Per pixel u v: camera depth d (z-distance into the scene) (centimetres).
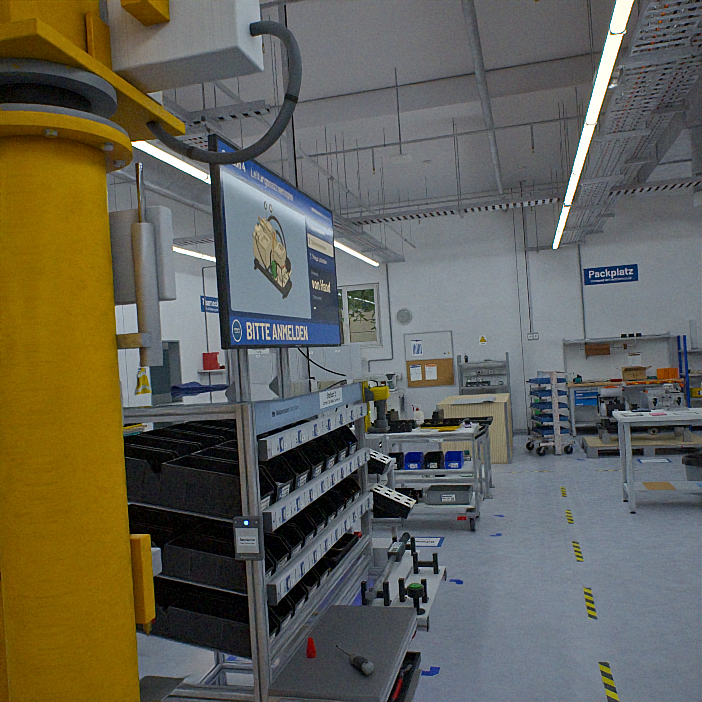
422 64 671.6
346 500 277.6
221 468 205.7
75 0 136.9
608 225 1190.2
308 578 237.5
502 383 1201.3
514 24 600.1
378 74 688.7
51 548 123.4
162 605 207.5
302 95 730.8
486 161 1042.5
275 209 246.3
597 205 816.0
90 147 131.6
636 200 1178.1
